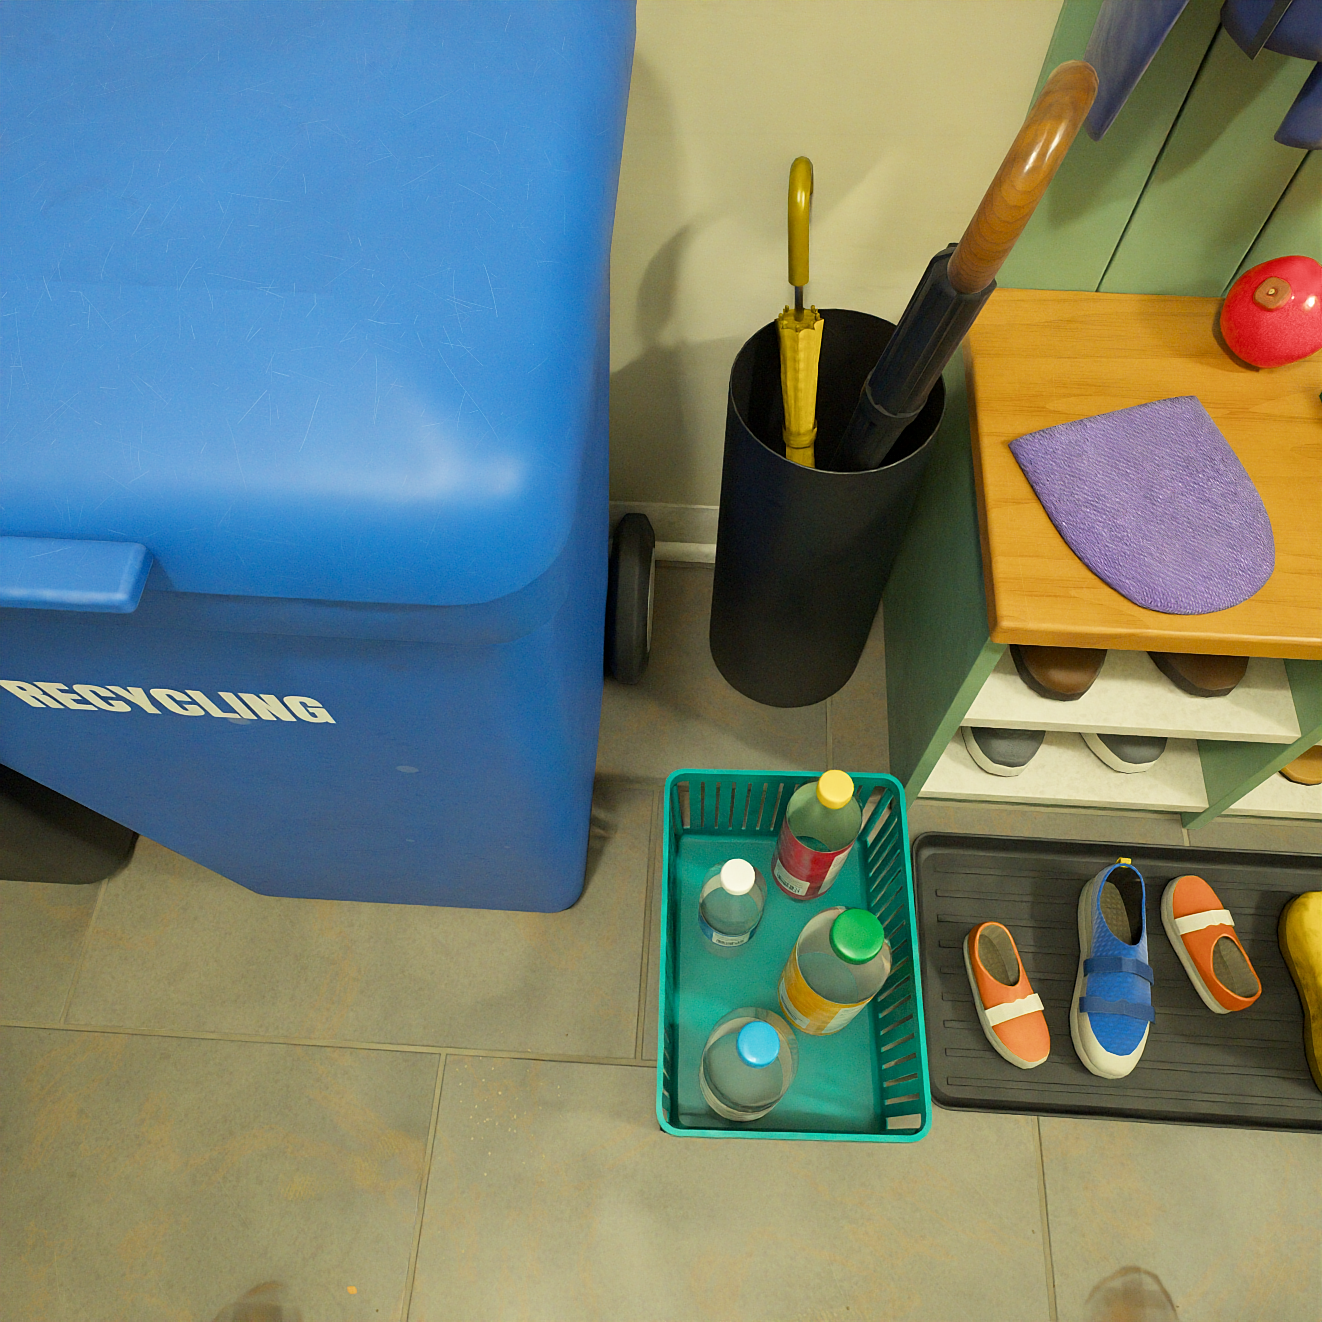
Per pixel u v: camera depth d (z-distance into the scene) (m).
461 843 0.869
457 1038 1.118
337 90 0.451
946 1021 1.121
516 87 0.466
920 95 0.838
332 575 0.399
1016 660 1.019
